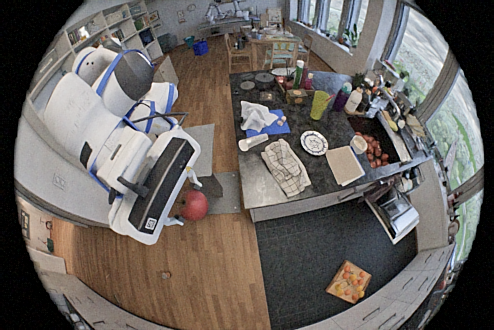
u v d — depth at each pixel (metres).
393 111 0.793
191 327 0.873
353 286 0.970
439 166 0.739
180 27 3.378
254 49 1.932
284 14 3.404
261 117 0.719
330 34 2.146
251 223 1.386
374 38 0.972
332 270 1.110
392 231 0.802
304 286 1.075
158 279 1.125
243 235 1.340
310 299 1.000
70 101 0.056
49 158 0.306
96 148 0.101
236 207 1.448
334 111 0.770
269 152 0.596
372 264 1.045
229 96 2.187
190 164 0.248
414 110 0.695
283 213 1.059
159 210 0.147
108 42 0.176
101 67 0.153
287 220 1.377
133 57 0.127
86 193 0.742
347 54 1.890
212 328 0.887
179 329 0.835
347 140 0.676
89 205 0.755
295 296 1.037
